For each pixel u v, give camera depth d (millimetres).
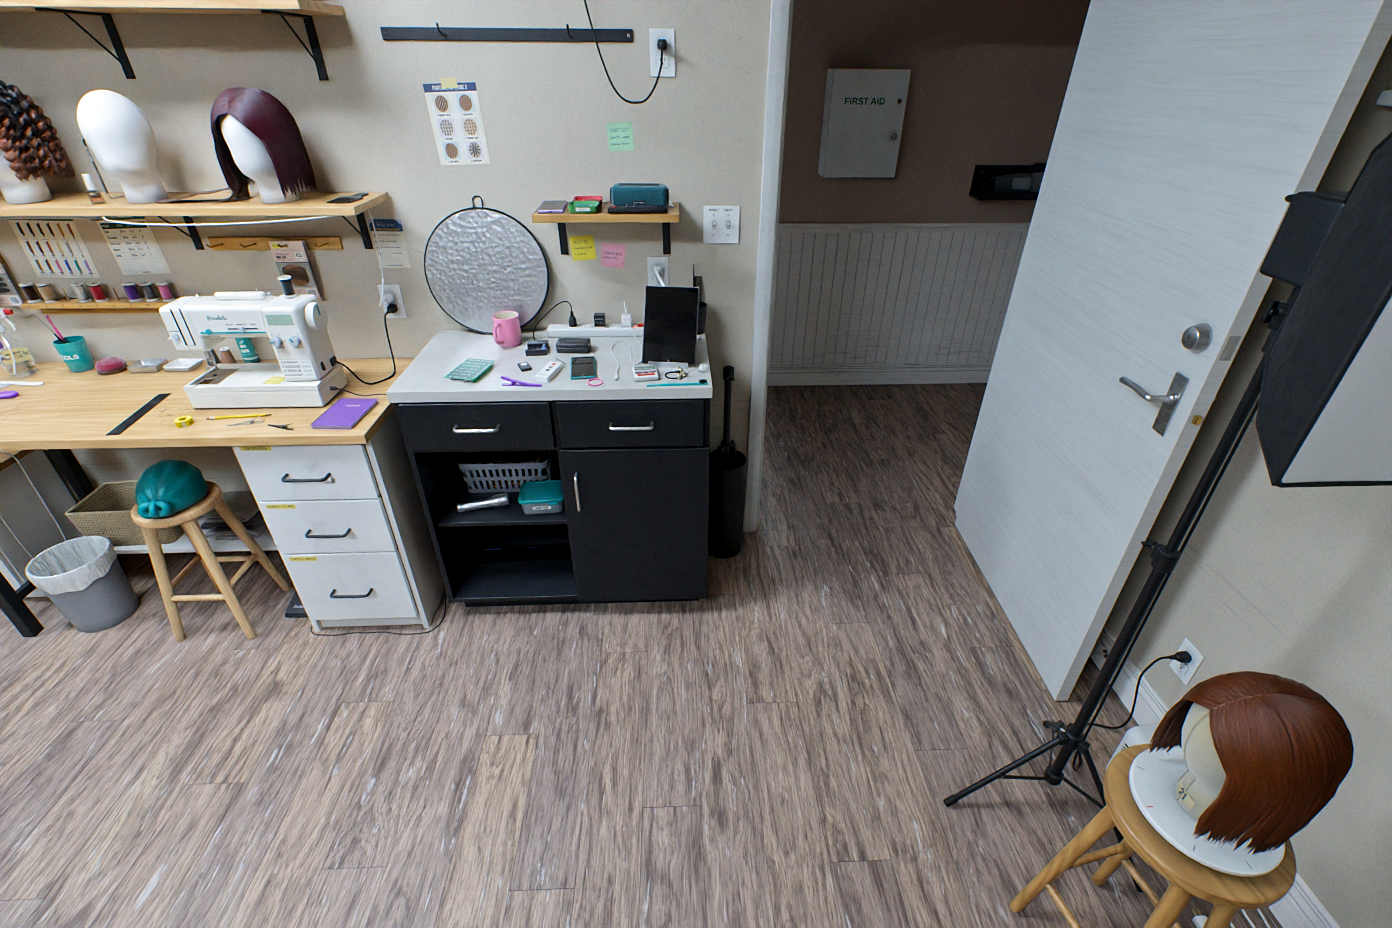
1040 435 2050
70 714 1915
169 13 1654
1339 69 1100
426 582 2199
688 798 1709
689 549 2105
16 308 2069
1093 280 1778
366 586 2078
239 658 2099
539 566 2345
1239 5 1302
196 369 2120
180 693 1981
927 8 2919
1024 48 3020
